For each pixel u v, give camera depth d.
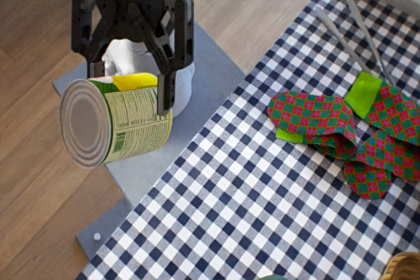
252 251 0.767
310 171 0.831
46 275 1.585
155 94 0.603
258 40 2.039
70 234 1.652
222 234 0.782
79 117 0.563
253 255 0.764
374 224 0.780
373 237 0.770
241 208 0.803
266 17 2.100
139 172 1.061
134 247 0.777
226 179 0.829
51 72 1.997
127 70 1.067
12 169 1.782
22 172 1.775
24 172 1.774
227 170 0.837
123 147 0.565
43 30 2.113
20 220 1.682
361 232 0.775
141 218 0.800
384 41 0.965
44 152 1.813
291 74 0.932
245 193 0.815
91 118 0.554
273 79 0.927
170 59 0.579
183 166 0.844
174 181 0.831
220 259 0.762
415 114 0.852
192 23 0.578
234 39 2.046
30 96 1.942
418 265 0.681
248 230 0.784
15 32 2.115
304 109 0.886
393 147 0.843
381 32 0.976
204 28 2.081
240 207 0.804
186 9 0.559
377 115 0.877
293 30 0.985
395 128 0.853
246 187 0.821
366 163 0.822
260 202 0.807
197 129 1.108
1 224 1.677
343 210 0.794
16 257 1.617
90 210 1.693
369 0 1.021
